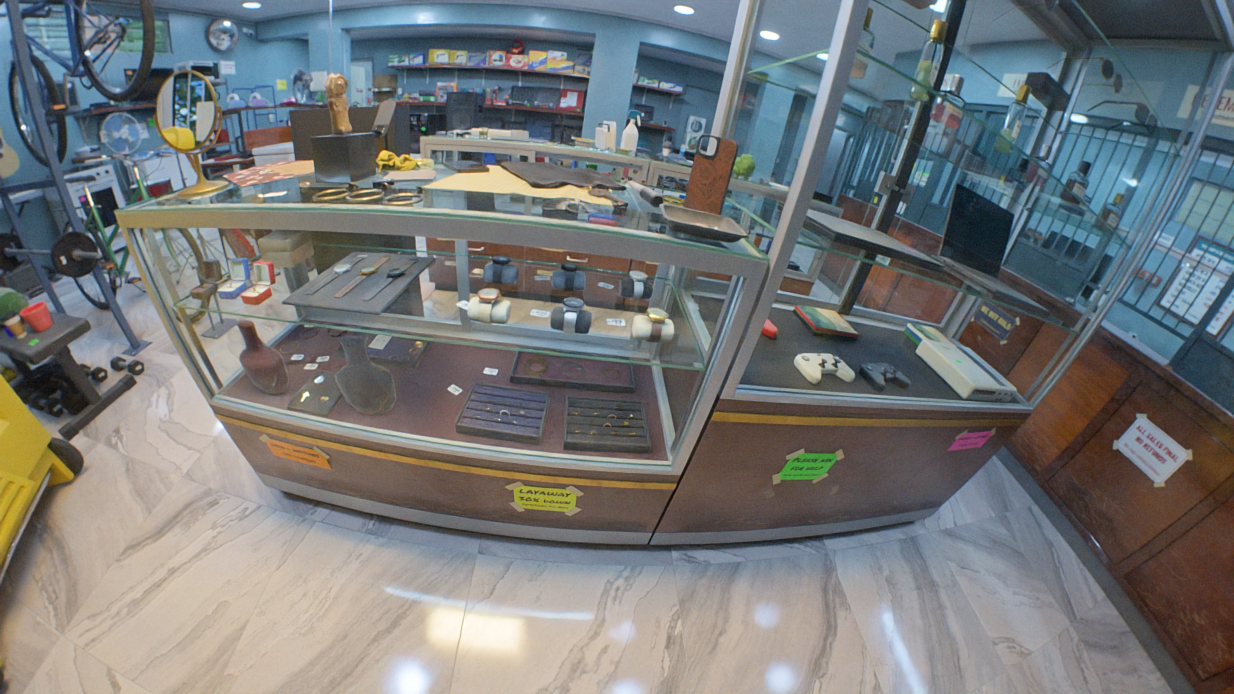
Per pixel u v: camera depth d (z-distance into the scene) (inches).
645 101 215.54
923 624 31.88
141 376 39.39
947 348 35.57
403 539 34.88
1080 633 26.03
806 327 37.57
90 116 55.37
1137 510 29.03
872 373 29.55
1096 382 40.78
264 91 140.00
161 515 25.27
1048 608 30.68
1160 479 26.38
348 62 145.18
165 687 13.48
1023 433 55.48
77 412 27.65
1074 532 39.82
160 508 25.80
